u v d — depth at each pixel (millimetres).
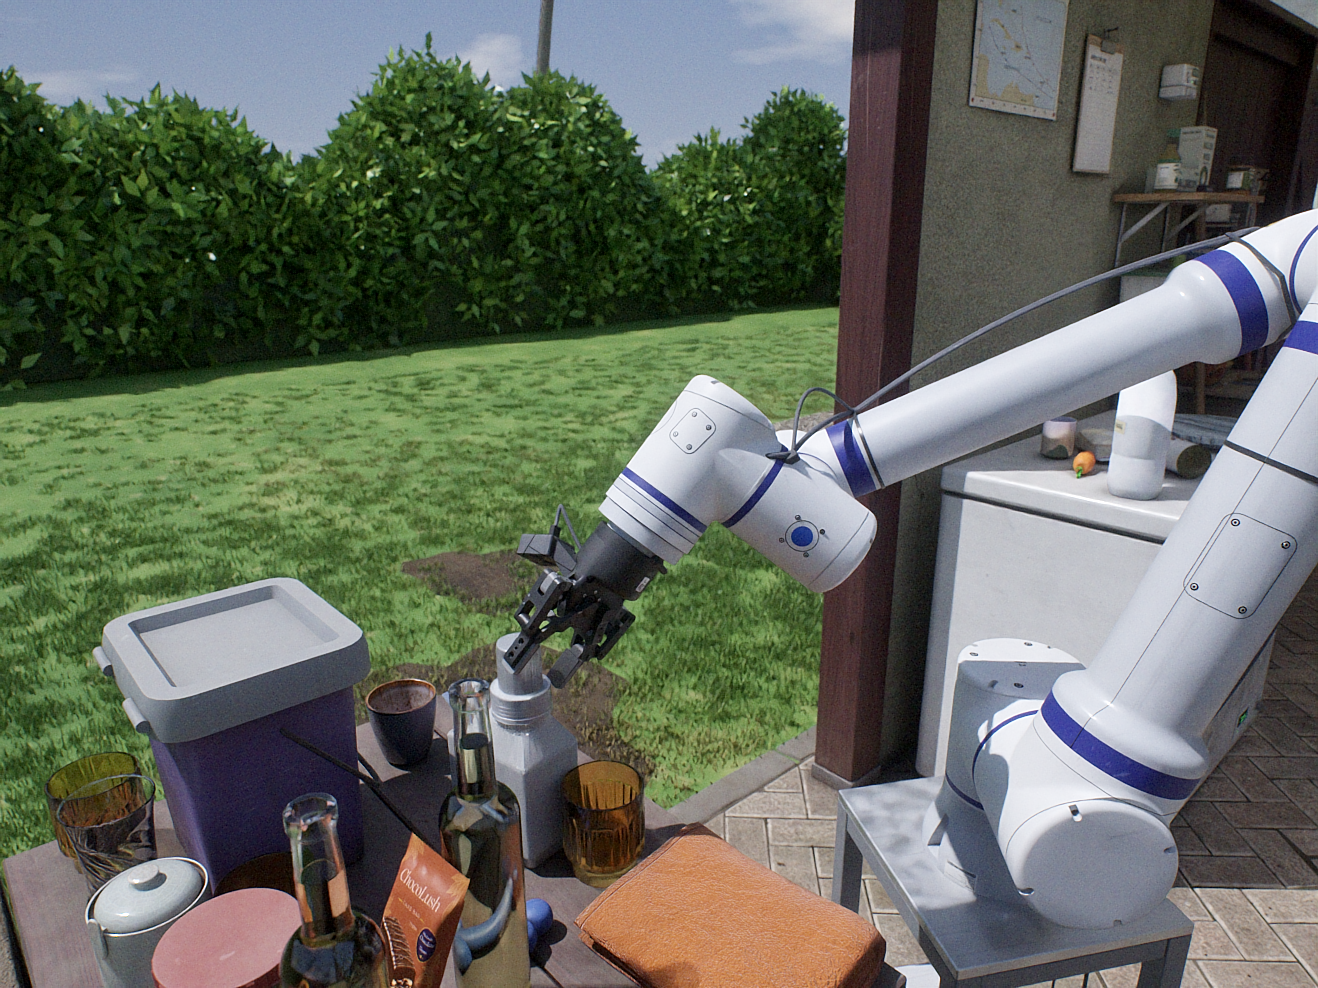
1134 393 1668
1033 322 2325
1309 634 2997
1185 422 2208
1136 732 826
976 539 1936
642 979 743
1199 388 2988
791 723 2503
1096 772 838
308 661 786
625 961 736
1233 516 783
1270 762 2281
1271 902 1804
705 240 14090
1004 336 2237
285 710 797
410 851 673
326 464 5299
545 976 758
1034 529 1830
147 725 723
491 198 11153
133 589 3449
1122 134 2452
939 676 2082
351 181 10195
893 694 2244
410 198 10719
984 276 2103
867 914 1792
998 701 1032
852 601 2038
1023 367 901
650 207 13157
